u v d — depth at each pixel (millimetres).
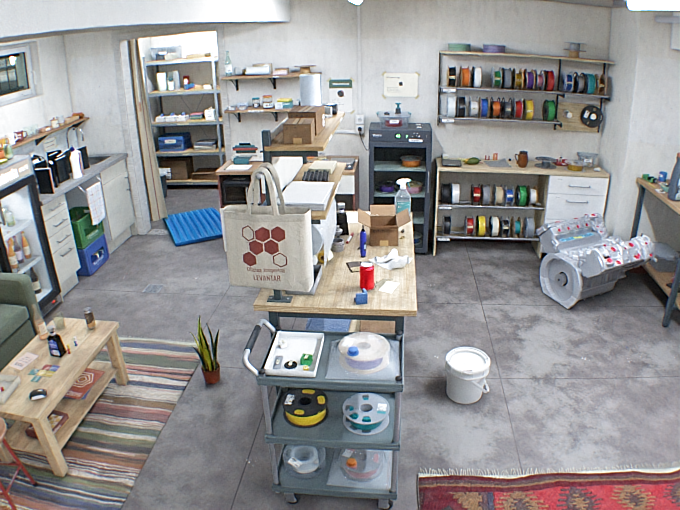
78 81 4809
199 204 6302
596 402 2892
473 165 4531
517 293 4140
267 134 1983
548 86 4237
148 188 5445
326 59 4545
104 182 4724
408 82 4552
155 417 2862
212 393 3080
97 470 2461
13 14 1107
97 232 4658
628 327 3610
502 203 4586
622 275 4036
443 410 2915
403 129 4395
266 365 2039
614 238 4042
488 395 3017
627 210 4193
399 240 2871
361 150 4863
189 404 2983
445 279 4392
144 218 5414
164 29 4527
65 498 2270
